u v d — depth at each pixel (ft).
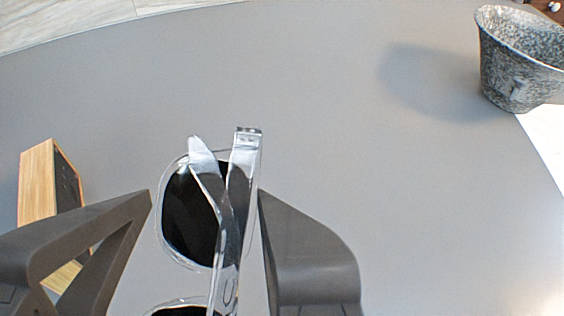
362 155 1.168
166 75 1.564
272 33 1.791
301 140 1.229
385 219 0.992
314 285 0.227
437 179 1.082
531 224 0.934
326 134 1.244
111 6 1.965
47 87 1.601
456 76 1.485
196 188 0.485
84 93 1.521
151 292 0.863
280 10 2.001
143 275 0.897
